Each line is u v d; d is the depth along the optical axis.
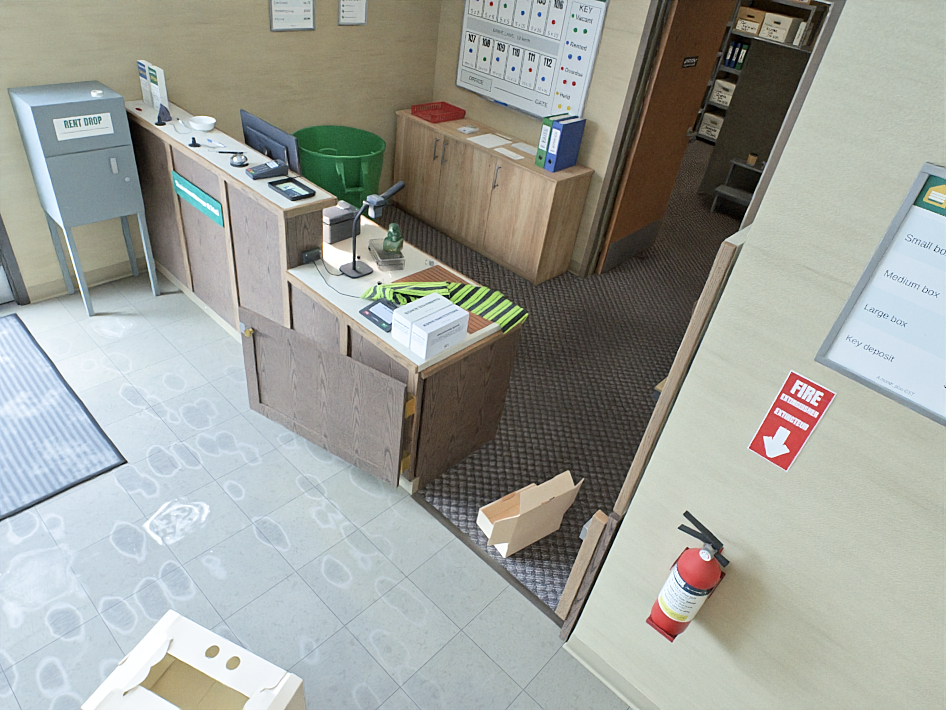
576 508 2.818
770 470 1.431
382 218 4.971
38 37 2.885
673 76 4.003
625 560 1.884
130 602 2.169
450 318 2.328
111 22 3.080
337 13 3.989
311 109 4.207
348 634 2.195
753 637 1.652
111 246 3.654
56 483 2.513
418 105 4.677
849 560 1.377
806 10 7.219
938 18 0.932
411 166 4.815
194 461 2.722
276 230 2.644
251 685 1.756
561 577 2.511
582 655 2.223
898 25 0.969
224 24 3.499
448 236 4.875
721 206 6.338
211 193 2.940
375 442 2.534
